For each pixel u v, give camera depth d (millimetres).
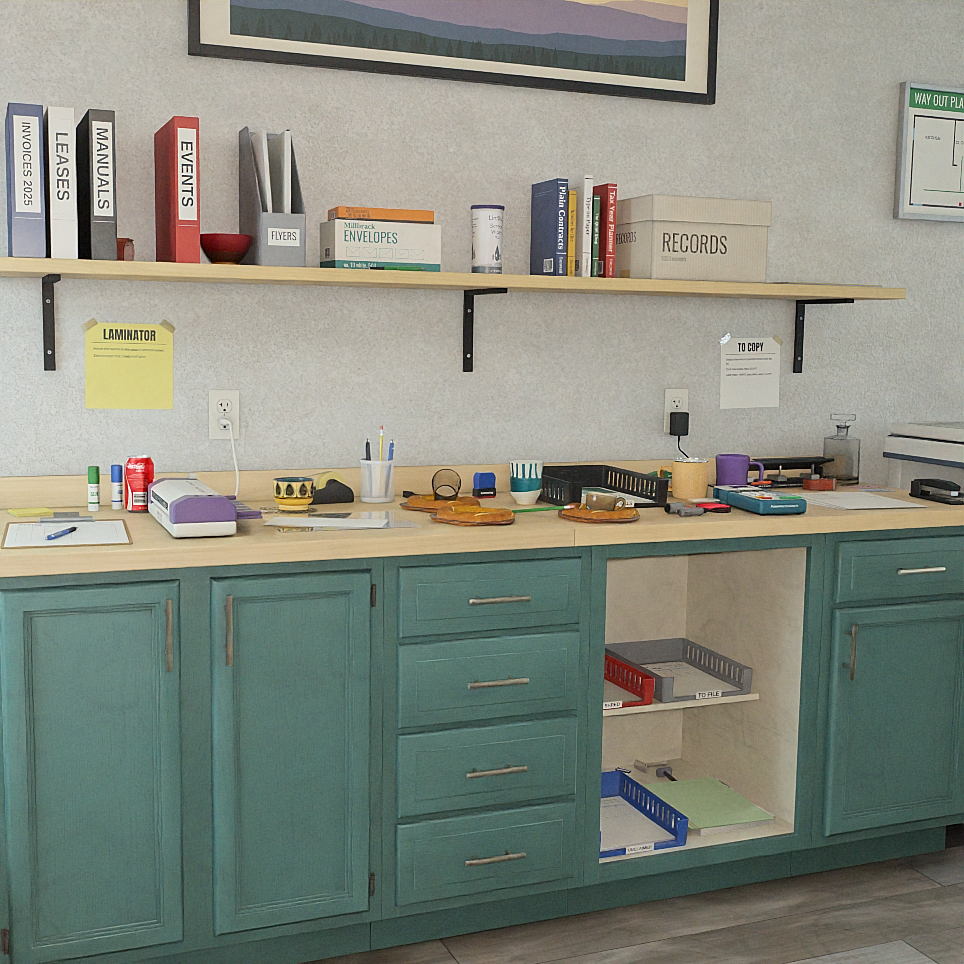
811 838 3005
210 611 2396
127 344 2843
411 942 2721
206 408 2927
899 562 2985
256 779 2460
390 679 2554
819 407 3573
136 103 2794
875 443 3661
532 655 2646
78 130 2682
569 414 3280
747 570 3195
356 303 3033
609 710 3005
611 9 3176
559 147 3185
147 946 2407
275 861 2493
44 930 2339
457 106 3073
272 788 2474
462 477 3165
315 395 3020
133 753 2364
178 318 2880
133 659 2344
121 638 2332
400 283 2769
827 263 3528
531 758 2672
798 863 3093
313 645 2473
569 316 3248
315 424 3028
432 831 2607
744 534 2784
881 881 3071
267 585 2415
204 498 2410
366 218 2822
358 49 2947
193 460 2929
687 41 3266
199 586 2387
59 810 2324
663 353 3364
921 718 3076
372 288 3044
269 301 2954
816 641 2945
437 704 2577
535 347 3222
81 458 2835
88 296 2801
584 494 3111
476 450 3193
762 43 3372
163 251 2732
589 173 3224
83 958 2383
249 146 2759
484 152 3112
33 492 2785
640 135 3267
